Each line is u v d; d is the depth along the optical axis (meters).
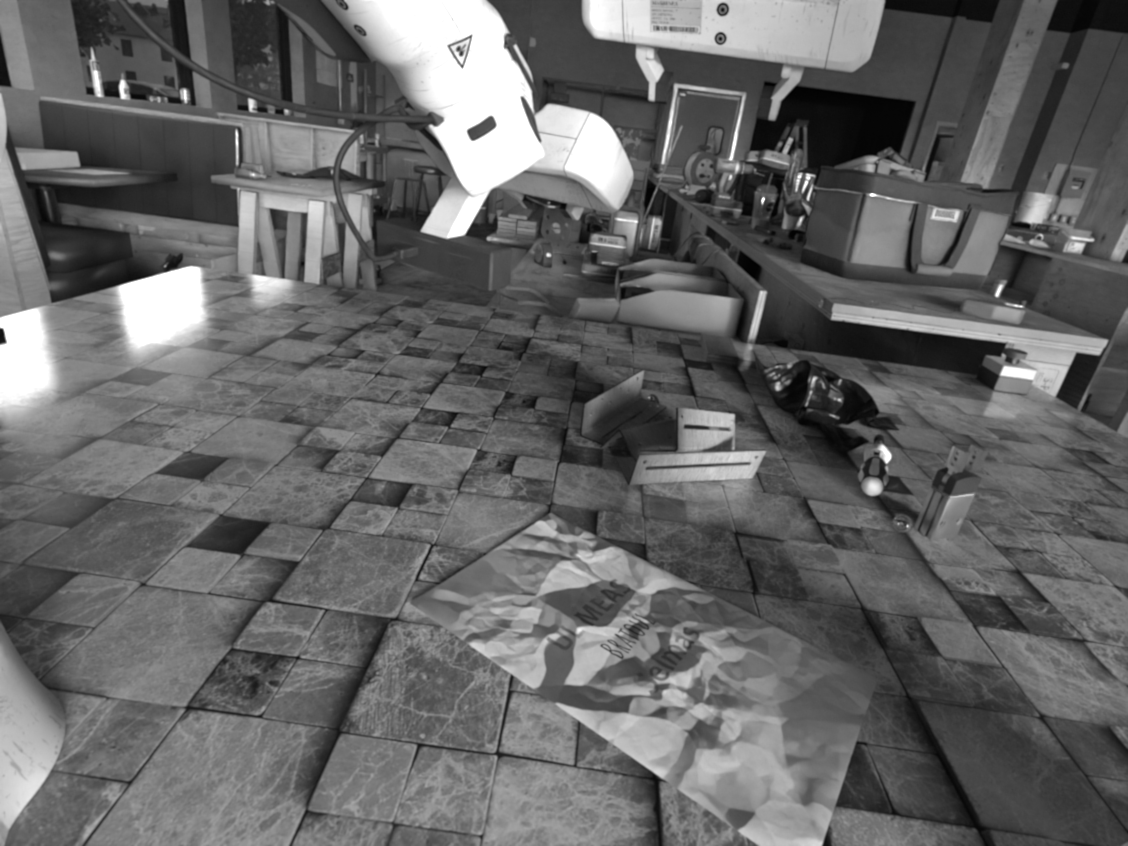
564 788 0.369
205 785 0.346
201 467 0.640
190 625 0.448
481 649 0.458
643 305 1.536
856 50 0.403
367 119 0.410
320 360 0.953
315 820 0.336
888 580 0.604
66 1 3.810
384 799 0.350
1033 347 1.390
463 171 0.443
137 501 0.574
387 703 0.408
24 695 0.336
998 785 0.408
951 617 0.563
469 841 0.335
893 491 0.781
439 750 0.382
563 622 0.495
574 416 0.875
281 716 0.390
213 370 0.869
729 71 8.578
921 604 0.575
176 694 0.395
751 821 0.363
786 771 0.397
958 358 1.558
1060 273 3.263
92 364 0.839
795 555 0.624
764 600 0.553
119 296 1.121
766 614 0.536
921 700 0.467
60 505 0.555
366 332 1.104
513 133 0.432
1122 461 0.973
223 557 0.519
